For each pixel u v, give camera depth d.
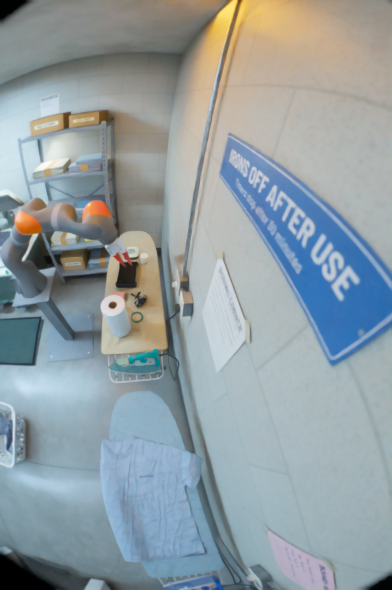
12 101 0.705
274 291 0.288
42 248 2.119
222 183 0.446
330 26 0.067
